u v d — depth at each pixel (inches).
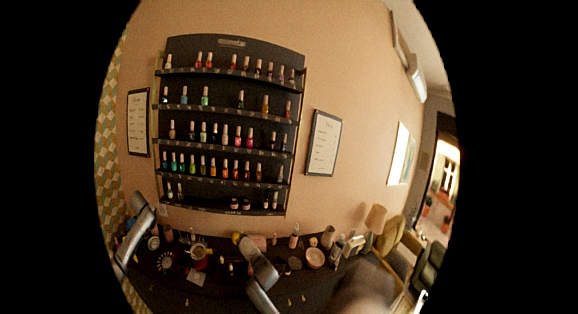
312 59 23.63
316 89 25.58
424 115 50.49
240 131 23.32
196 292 15.12
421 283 22.90
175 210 23.75
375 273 5.50
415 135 48.36
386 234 41.22
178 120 19.34
